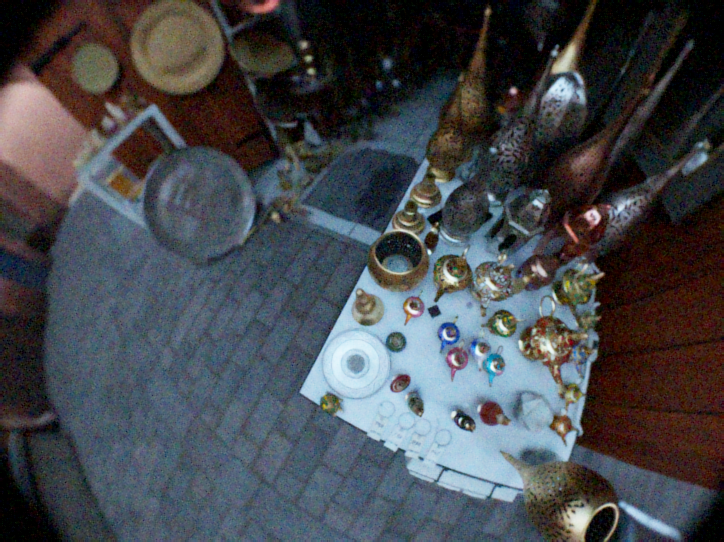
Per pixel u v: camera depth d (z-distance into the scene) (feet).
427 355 0.998
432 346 1.015
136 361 2.213
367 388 0.943
